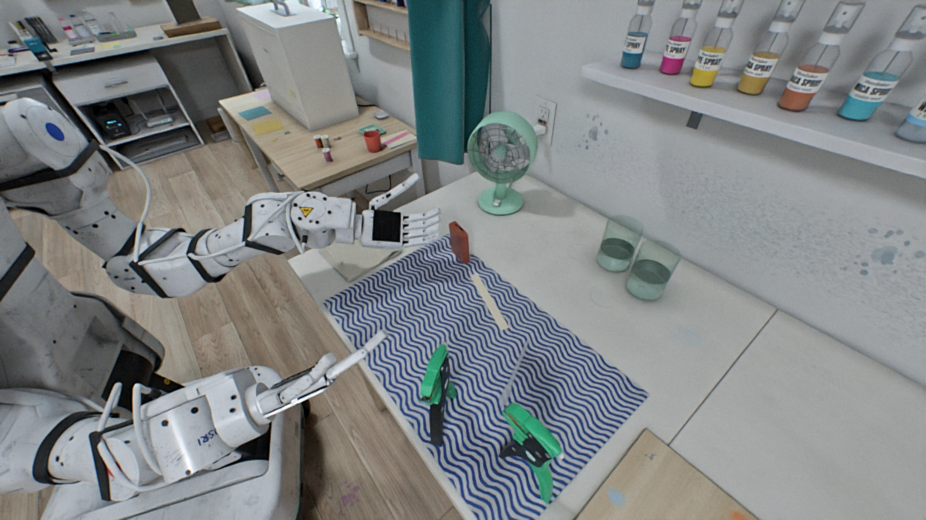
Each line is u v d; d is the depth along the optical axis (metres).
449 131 1.081
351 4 1.470
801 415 0.588
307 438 1.376
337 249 0.898
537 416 0.600
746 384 0.627
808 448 0.554
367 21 1.427
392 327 0.736
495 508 0.513
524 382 0.642
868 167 0.551
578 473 0.541
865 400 0.602
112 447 0.444
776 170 0.640
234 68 3.172
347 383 1.526
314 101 1.441
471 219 0.974
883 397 0.604
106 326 0.697
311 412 1.445
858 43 0.503
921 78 0.477
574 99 0.884
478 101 1.130
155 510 0.898
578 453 0.559
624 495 0.514
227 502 0.903
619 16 0.720
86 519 0.889
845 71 0.524
